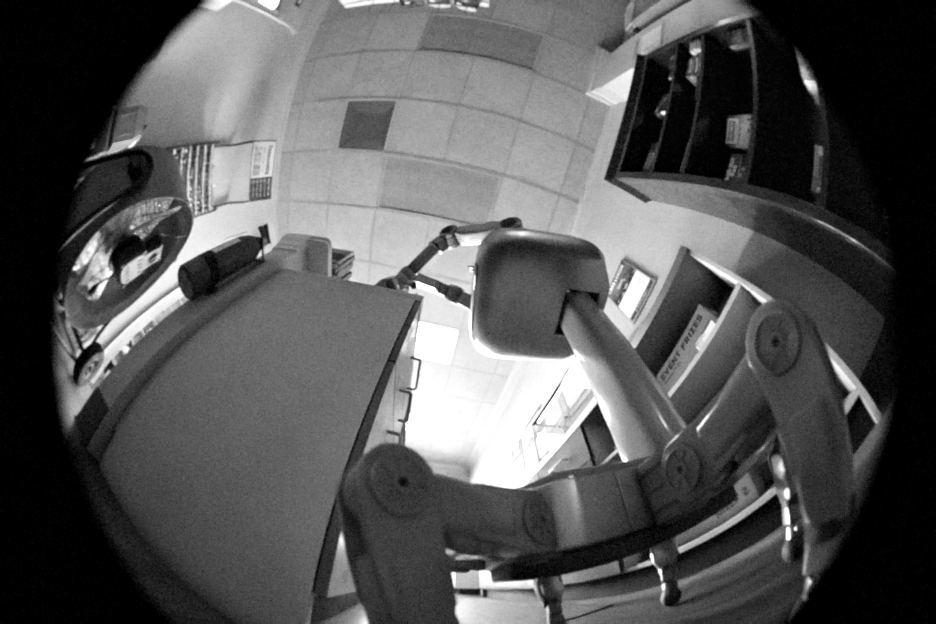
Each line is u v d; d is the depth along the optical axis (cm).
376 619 6.3
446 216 233.2
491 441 392.2
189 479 14.0
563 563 13.8
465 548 11.9
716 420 11.4
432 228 239.2
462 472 493.8
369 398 41.3
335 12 74.5
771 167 28.4
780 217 28.7
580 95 156.2
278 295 58.0
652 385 40.3
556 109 168.3
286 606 9.4
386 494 11.1
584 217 220.9
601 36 105.2
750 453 7.9
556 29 109.6
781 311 6.6
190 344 31.4
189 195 72.8
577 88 151.9
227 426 24.7
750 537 18.0
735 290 45.4
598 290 75.8
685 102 59.3
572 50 124.5
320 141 177.1
